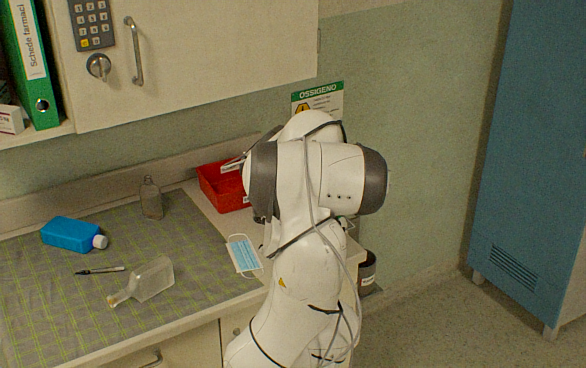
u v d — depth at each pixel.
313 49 1.622
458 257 2.970
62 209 1.829
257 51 1.544
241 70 1.546
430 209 2.706
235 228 1.783
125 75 1.406
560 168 2.311
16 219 1.773
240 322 1.613
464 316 2.778
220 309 1.521
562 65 2.186
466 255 2.995
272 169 0.932
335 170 0.937
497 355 2.593
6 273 1.632
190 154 1.958
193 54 1.463
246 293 1.561
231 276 1.613
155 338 1.460
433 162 2.576
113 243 1.730
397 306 2.833
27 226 1.800
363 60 2.154
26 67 1.326
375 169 0.949
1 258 1.682
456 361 2.569
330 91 2.139
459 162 2.658
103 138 1.815
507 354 2.597
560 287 2.466
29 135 1.385
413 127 2.424
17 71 1.403
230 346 1.093
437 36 2.271
